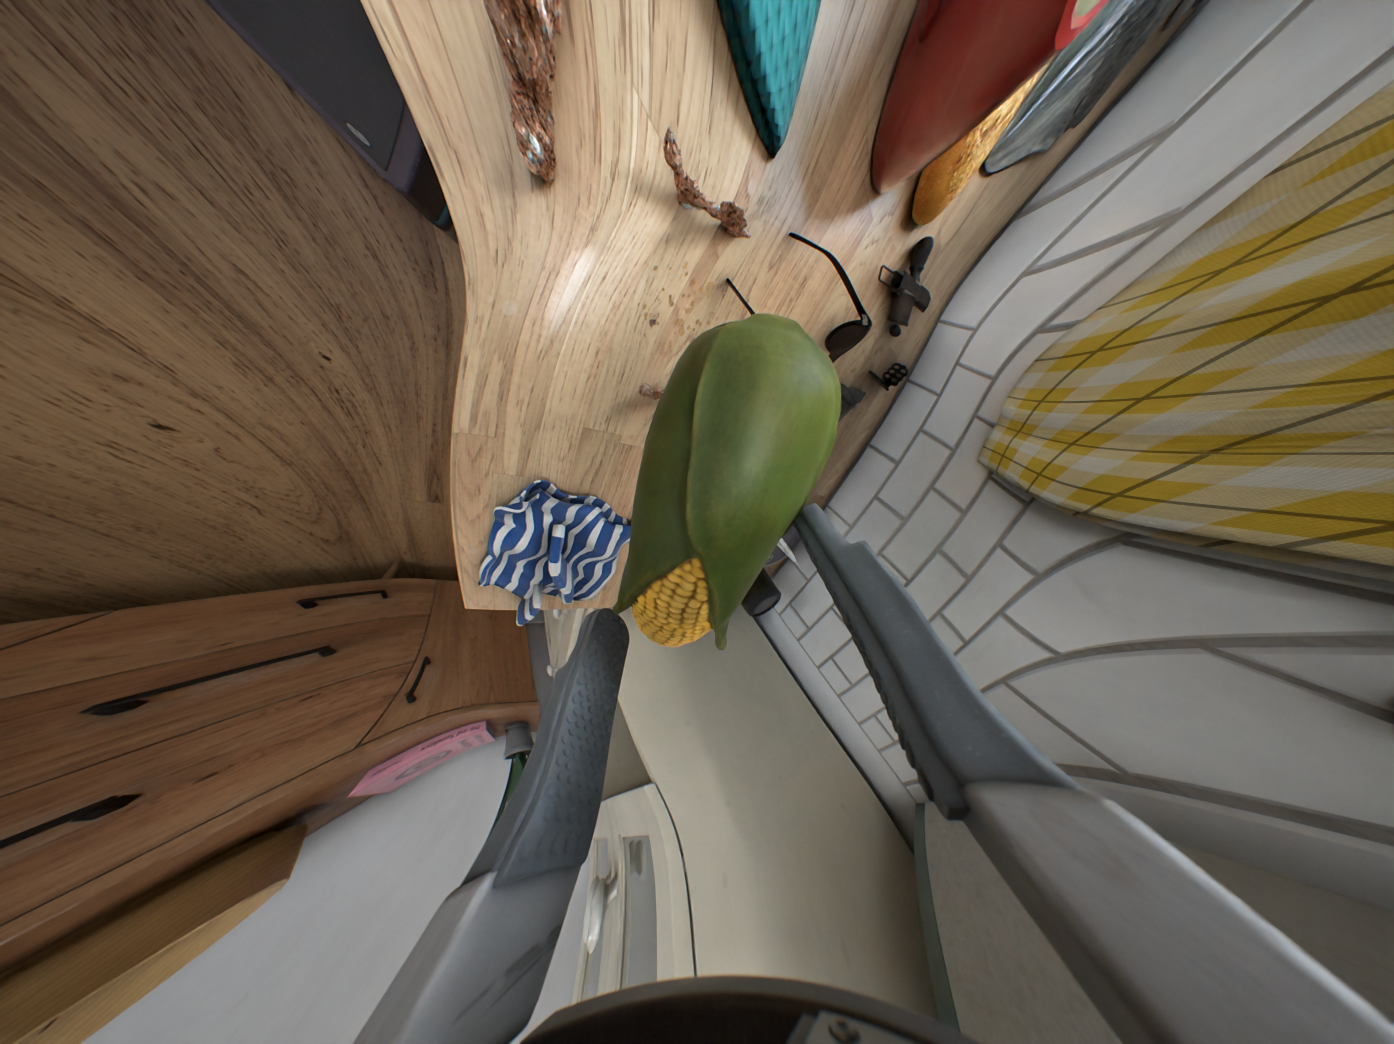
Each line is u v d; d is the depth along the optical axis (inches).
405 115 15.10
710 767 13.48
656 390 10.36
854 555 2.92
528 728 33.85
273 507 27.67
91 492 24.90
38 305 20.32
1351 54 9.40
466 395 7.30
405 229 20.49
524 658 37.31
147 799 20.15
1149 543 8.91
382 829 26.64
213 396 22.82
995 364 12.34
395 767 23.73
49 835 19.55
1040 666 10.22
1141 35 9.91
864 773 16.02
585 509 12.11
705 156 6.02
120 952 19.10
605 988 12.65
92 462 23.97
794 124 6.51
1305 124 9.37
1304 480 7.05
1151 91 11.09
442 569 43.15
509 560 12.04
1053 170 12.13
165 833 19.51
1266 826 8.39
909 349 15.86
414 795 27.98
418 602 32.25
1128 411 8.23
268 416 23.86
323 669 24.41
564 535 12.33
